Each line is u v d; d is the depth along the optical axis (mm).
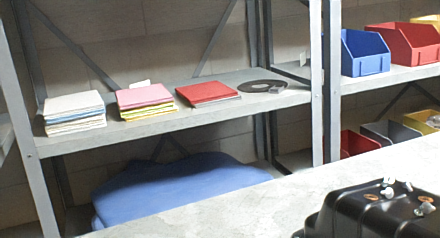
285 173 1561
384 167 931
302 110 1667
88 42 1304
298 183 899
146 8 1337
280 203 827
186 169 1326
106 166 1443
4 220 1373
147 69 1396
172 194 1148
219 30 1427
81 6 1267
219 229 760
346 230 590
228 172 1271
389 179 657
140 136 984
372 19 1660
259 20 1433
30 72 1240
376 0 1640
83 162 1410
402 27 1452
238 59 1503
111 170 1454
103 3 1287
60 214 1435
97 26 1300
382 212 548
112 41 1329
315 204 810
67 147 931
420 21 1466
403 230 511
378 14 1663
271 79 1285
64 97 1093
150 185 1207
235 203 844
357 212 569
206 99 1083
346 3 1595
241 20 1464
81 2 1264
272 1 1485
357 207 574
